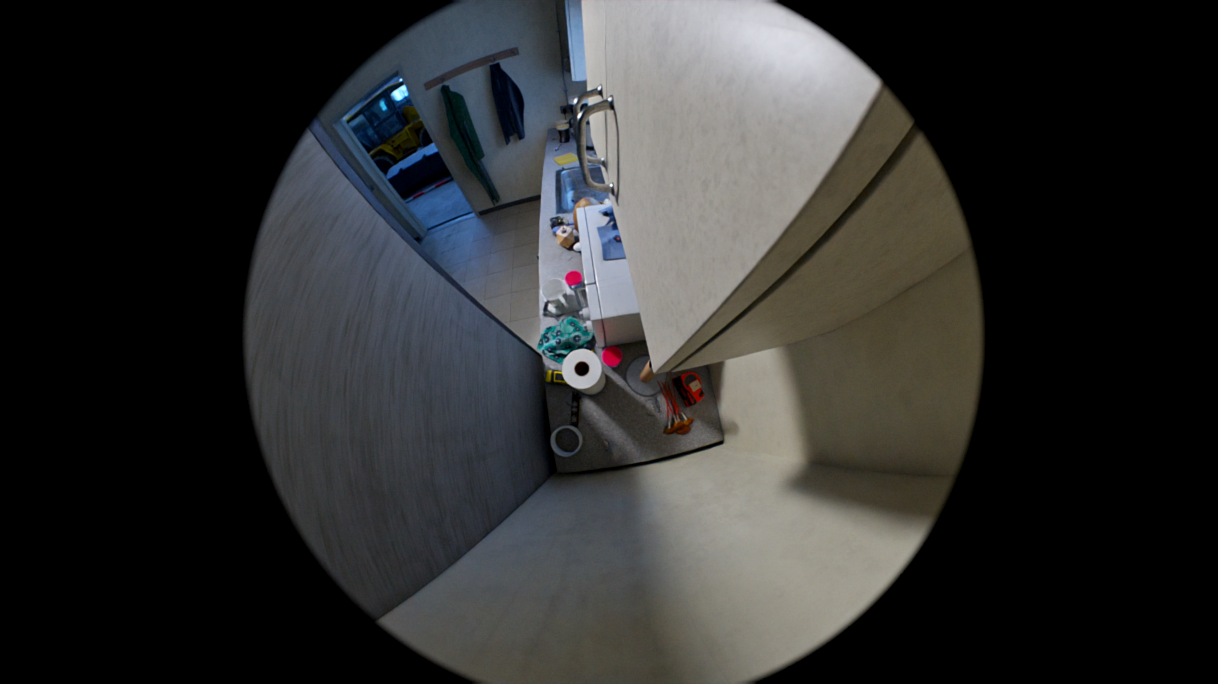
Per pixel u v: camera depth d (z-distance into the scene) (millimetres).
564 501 455
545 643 68
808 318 128
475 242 2195
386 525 104
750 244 56
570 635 81
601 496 469
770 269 58
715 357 203
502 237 2196
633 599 129
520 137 1471
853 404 217
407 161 2259
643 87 83
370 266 161
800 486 245
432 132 1131
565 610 115
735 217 59
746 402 559
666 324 162
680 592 127
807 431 323
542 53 809
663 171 103
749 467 421
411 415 210
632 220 207
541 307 879
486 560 192
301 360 68
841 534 100
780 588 83
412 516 146
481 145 1503
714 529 233
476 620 77
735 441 628
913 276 74
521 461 511
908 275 71
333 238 99
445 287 331
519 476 473
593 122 336
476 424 364
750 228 54
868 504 109
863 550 60
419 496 172
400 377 205
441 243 2236
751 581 110
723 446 680
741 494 311
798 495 223
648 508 362
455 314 359
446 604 84
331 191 79
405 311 228
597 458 693
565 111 1376
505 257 2093
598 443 711
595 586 156
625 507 386
